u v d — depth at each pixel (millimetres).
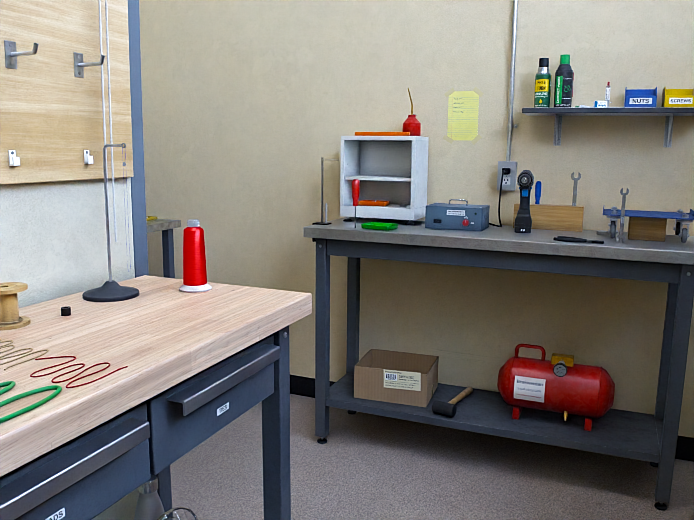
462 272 2686
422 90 2634
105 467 844
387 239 2293
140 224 1478
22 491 684
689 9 2213
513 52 2452
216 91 3018
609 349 2499
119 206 1409
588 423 2255
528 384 2302
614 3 2305
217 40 2974
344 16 2716
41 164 1181
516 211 2453
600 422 2332
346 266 2891
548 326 2579
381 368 2755
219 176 3082
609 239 2174
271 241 3024
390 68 2672
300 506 2118
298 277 2997
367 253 2379
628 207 2394
